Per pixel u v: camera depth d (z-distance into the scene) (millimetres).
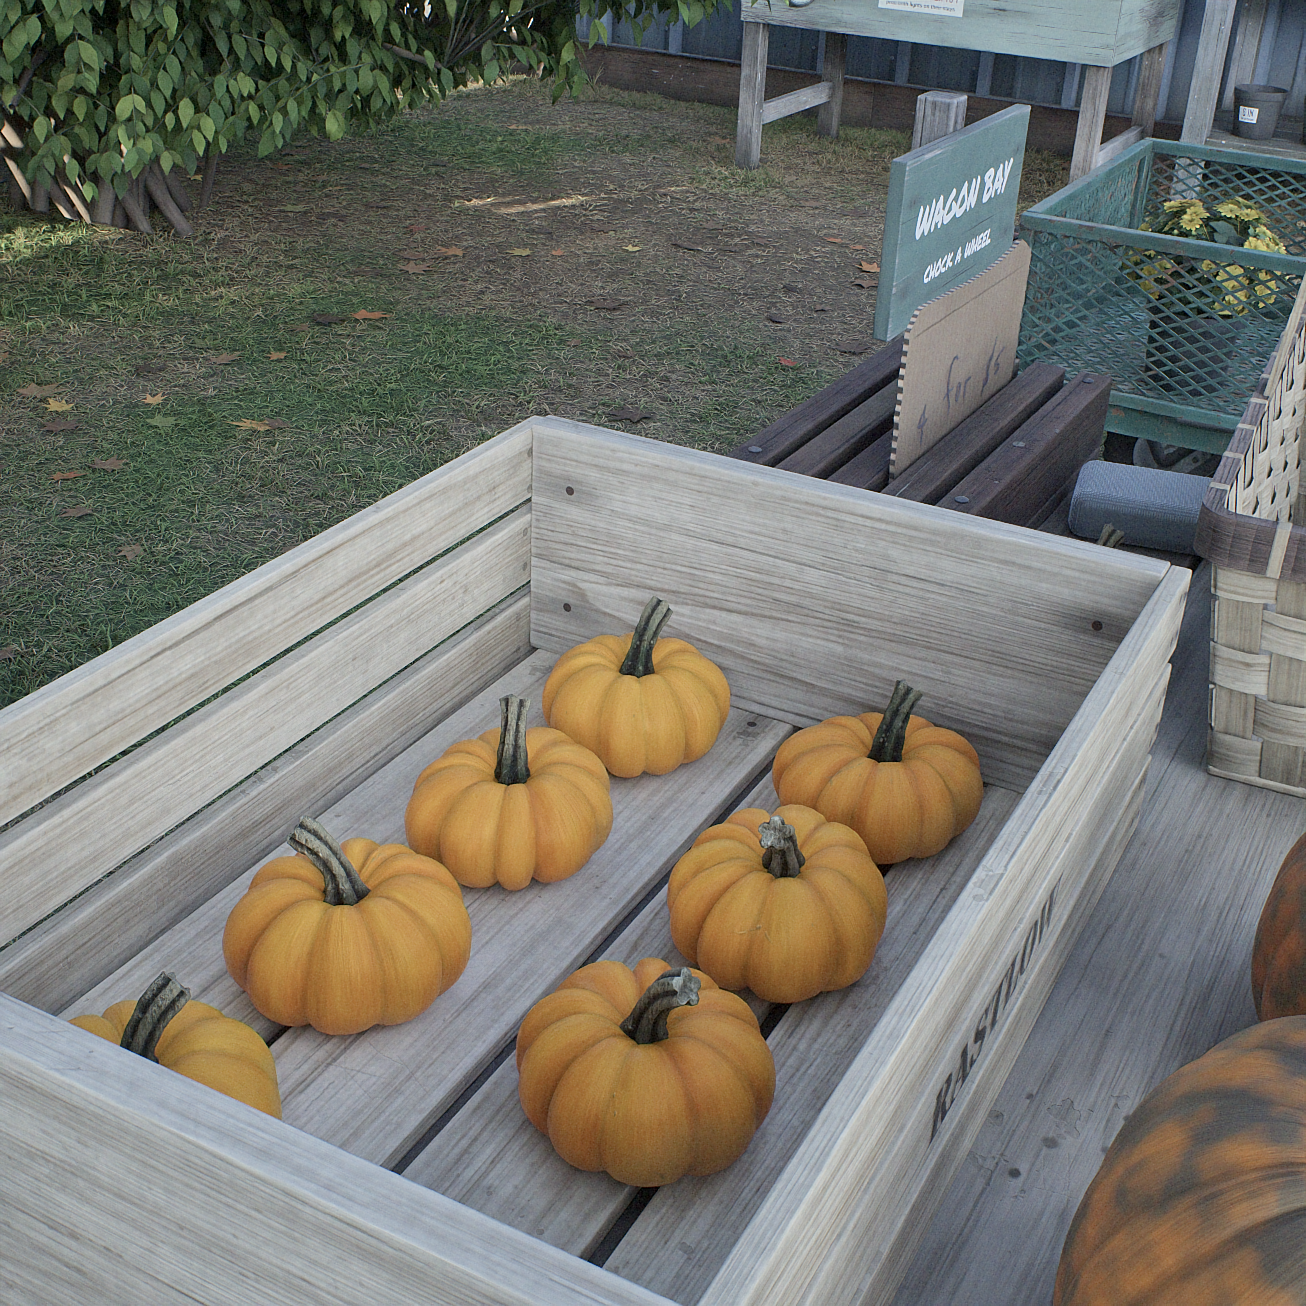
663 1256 527
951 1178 565
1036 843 542
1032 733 755
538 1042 552
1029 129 5902
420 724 797
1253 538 725
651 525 807
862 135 6021
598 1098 532
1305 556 719
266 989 587
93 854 615
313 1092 583
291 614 684
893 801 692
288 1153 395
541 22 4122
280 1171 390
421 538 755
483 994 632
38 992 608
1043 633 733
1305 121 4972
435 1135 580
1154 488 1045
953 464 978
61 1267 452
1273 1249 369
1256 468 848
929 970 467
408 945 589
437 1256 371
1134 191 2940
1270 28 5399
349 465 3137
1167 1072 625
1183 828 768
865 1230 460
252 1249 404
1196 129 5009
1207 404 2542
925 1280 535
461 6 3903
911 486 946
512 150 5567
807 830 650
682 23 6385
